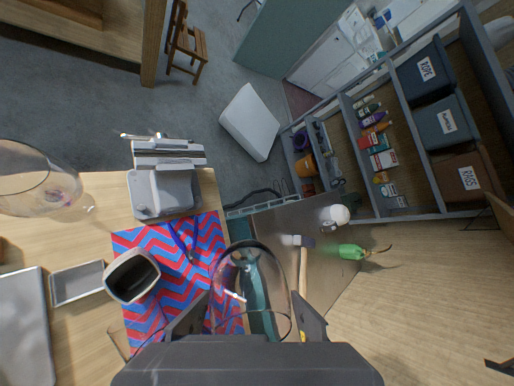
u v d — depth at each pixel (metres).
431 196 1.497
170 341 0.082
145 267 0.364
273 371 0.059
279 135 2.329
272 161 2.101
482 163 1.056
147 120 1.288
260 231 0.533
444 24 3.024
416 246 0.997
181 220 0.437
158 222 0.406
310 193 2.174
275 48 2.056
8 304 0.249
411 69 1.252
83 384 0.282
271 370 0.059
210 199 0.505
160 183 0.354
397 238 1.187
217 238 0.486
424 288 0.642
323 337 0.090
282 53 2.156
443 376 0.367
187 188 0.397
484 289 0.569
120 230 0.359
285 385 0.058
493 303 0.510
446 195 1.201
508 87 0.915
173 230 0.413
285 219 0.619
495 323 0.450
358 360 0.064
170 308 0.378
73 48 1.106
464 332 0.447
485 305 0.510
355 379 0.059
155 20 0.931
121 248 0.350
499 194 1.010
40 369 0.252
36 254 0.283
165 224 0.412
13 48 0.935
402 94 1.246
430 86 1.187
